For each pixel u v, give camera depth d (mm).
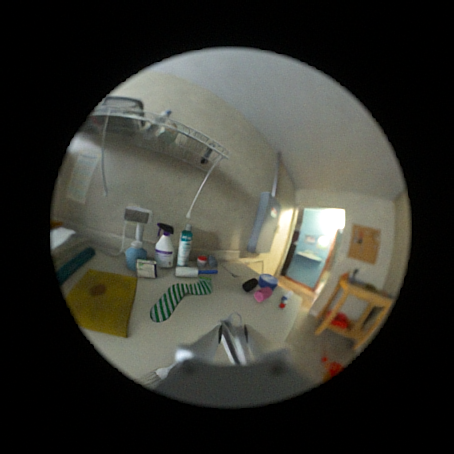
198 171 449
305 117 262
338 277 675
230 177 589
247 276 520
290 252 2526
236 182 629
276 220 932
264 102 286
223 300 277
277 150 853
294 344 340
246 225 781
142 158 240
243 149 596
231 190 617
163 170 332
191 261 512
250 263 952
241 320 94
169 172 355
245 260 880
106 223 186
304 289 1629
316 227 1885
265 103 293
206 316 186
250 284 357
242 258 843
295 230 4509
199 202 501
